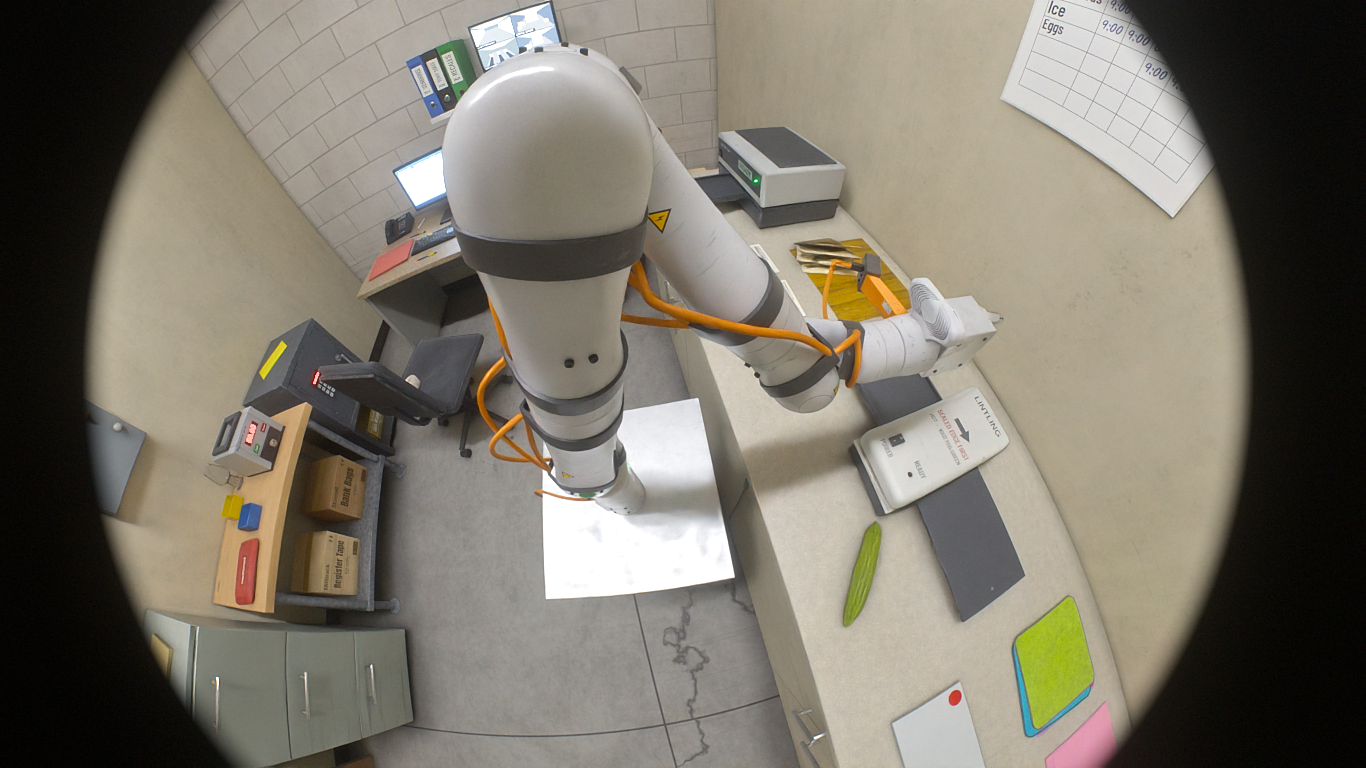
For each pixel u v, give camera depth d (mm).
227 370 914
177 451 595
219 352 875
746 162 931
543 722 968
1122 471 311
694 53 1507
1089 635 299
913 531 517
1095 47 170
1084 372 389
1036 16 226
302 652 611
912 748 303
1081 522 397
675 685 1045
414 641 1144
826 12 694
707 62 1563
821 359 287
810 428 658
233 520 751
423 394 1144
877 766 304
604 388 244
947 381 670
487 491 1562
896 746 316
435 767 801
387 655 966
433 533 1450
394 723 796
